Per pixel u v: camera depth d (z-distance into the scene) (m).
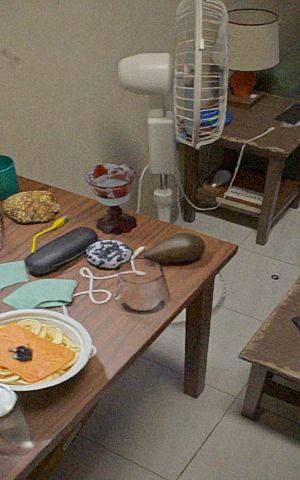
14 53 1.194
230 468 1.465
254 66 1.806
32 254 1.066
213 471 1.460
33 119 1.339
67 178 1.566
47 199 1.214
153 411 1.600
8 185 1.226
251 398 1.472
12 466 0.772
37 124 1.359
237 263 2.075
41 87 1.310
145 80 1.249
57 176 1.524
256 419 1.575
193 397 1.628
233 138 1.807
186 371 1.521
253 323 1.848
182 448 1.511
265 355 1.279
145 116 1.757
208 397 1.633
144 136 1.810
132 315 0.984
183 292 1.025
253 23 1.869
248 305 1.911
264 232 2.088
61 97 1.385
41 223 1.190
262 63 1.805
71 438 1.505
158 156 1.450
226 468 1.465
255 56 1.783
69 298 1.000
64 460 1.490
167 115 1.385
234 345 1.779
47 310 0.912
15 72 1.221
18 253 1.117
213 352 1.759
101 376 0.885
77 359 0.852
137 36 1.527
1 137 1.279
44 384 0.787
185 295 1.019
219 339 1.799
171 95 1.830
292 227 2.233
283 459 1.482
